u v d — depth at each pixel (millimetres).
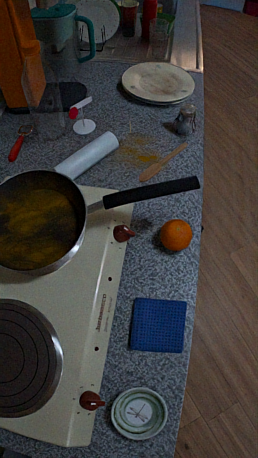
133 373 461
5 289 462
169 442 402
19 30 515
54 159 667
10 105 714
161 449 396
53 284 469
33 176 515
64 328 436
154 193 461
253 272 1455
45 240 488
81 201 490
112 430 412
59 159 667
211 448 1047
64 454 387
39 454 383
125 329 497
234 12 3072
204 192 1677
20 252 477
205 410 1139
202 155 680
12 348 407
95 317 452
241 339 1294
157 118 736
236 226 1579
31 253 476
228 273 1452
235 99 2102
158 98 738
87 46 936
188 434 1085
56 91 756
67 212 513
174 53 909
